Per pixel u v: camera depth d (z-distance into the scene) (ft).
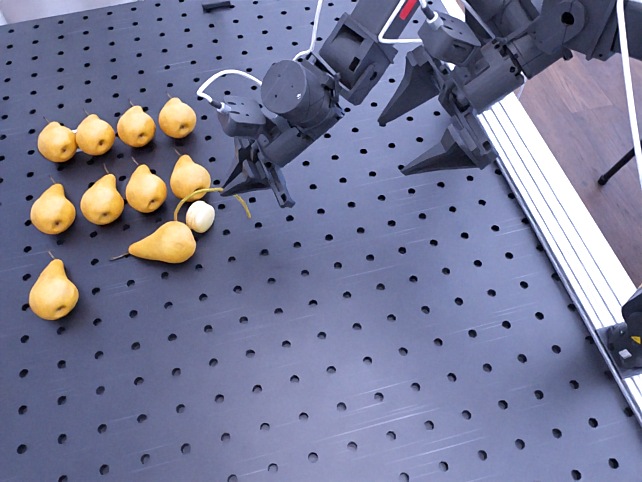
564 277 2.497
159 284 2.546
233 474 2.105
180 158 2.841
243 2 3.657
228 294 2.513
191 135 3.033
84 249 2.654
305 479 2.091
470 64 1.692
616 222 5.989
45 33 3.528
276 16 3.572
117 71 3.321
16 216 2.765
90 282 2.558
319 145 2.978
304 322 2.433
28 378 2.319
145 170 2.766
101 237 2.689
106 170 2.901
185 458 2.139
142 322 2.447
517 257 2.588
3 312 2.484
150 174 2.674
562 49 1.672
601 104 6.934
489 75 1.729
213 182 2.865
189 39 3.466
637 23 1.366
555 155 6.503
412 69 1.920
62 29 3.545
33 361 2.358
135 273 2.579
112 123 3.093
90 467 2.126
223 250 2.637
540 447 2.136
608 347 2.257
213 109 3.136
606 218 6.019
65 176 2.896
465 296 2.486
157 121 3.094
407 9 1.992
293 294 2.507
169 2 3.673
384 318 2.437
